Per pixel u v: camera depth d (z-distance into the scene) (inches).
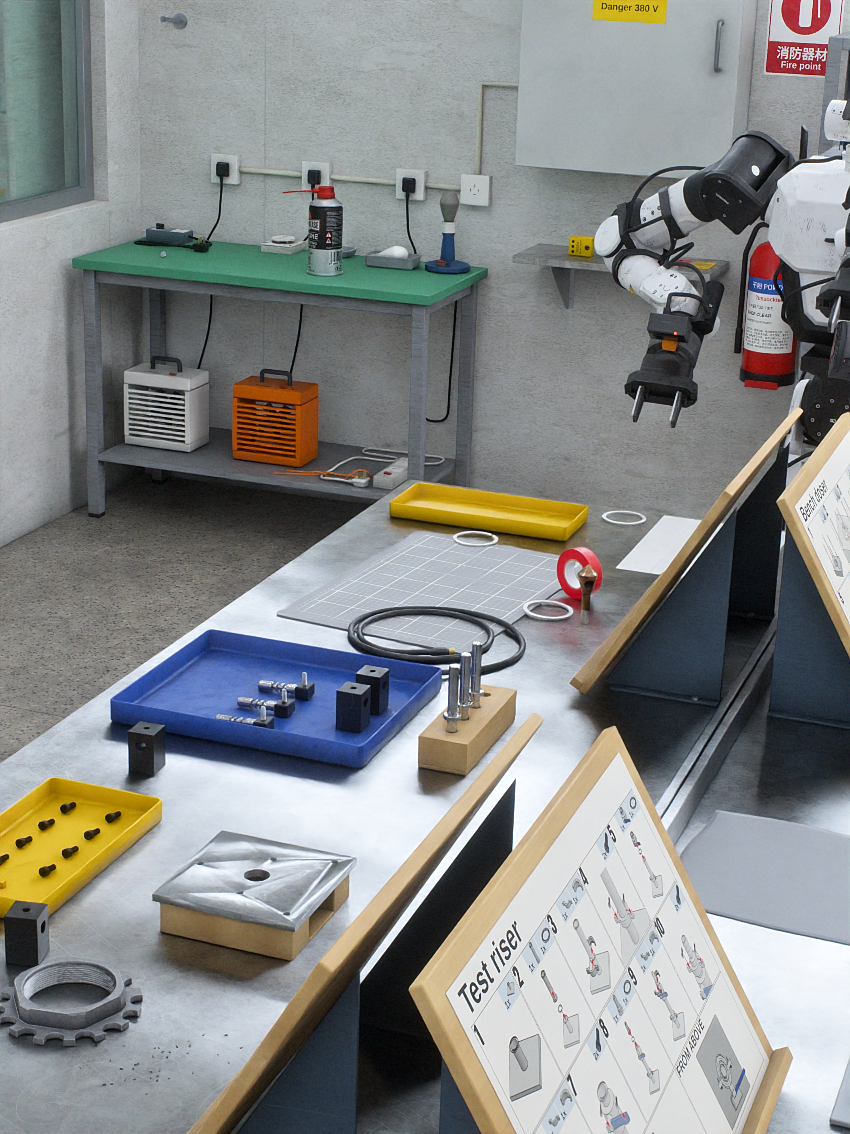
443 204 221.80
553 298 226.93
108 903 77.50
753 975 73.82
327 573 115.67
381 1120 64.39
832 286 118.32
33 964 72.75
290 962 73.68
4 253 215.24
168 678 99.20
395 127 227.74
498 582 114.81
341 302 215.79
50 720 177.77
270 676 99.99
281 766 90.08
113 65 231.29
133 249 231.56
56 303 226.88
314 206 217.69
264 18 229.57
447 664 102.62
